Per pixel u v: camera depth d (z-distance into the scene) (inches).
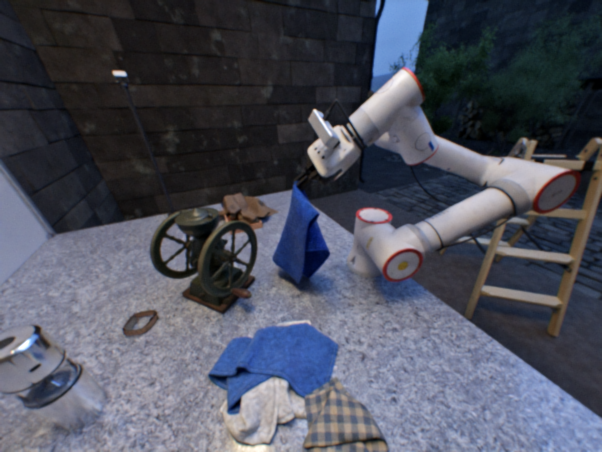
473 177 27.48
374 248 24.85
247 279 29.48
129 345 22.68
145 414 17.61
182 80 84.48
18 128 51.18
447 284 71.83
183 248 26.67
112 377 20.07
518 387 18.68
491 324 58.91
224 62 87.65
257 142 106.95
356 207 125.51
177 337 23.31
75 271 33.14
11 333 13.94
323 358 20.72
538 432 16.21
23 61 60.15
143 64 78.01
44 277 32.14
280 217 47.22
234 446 15.83
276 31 90.82
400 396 18.24
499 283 71.77
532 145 48.30
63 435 16.68
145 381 19.69
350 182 144.69
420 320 24.43
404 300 26.90
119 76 35.81
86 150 80.05
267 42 91.10
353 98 119.01
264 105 100.96
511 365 20.20
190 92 87.12
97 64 73.42
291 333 22.08
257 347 20.38
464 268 78.41
